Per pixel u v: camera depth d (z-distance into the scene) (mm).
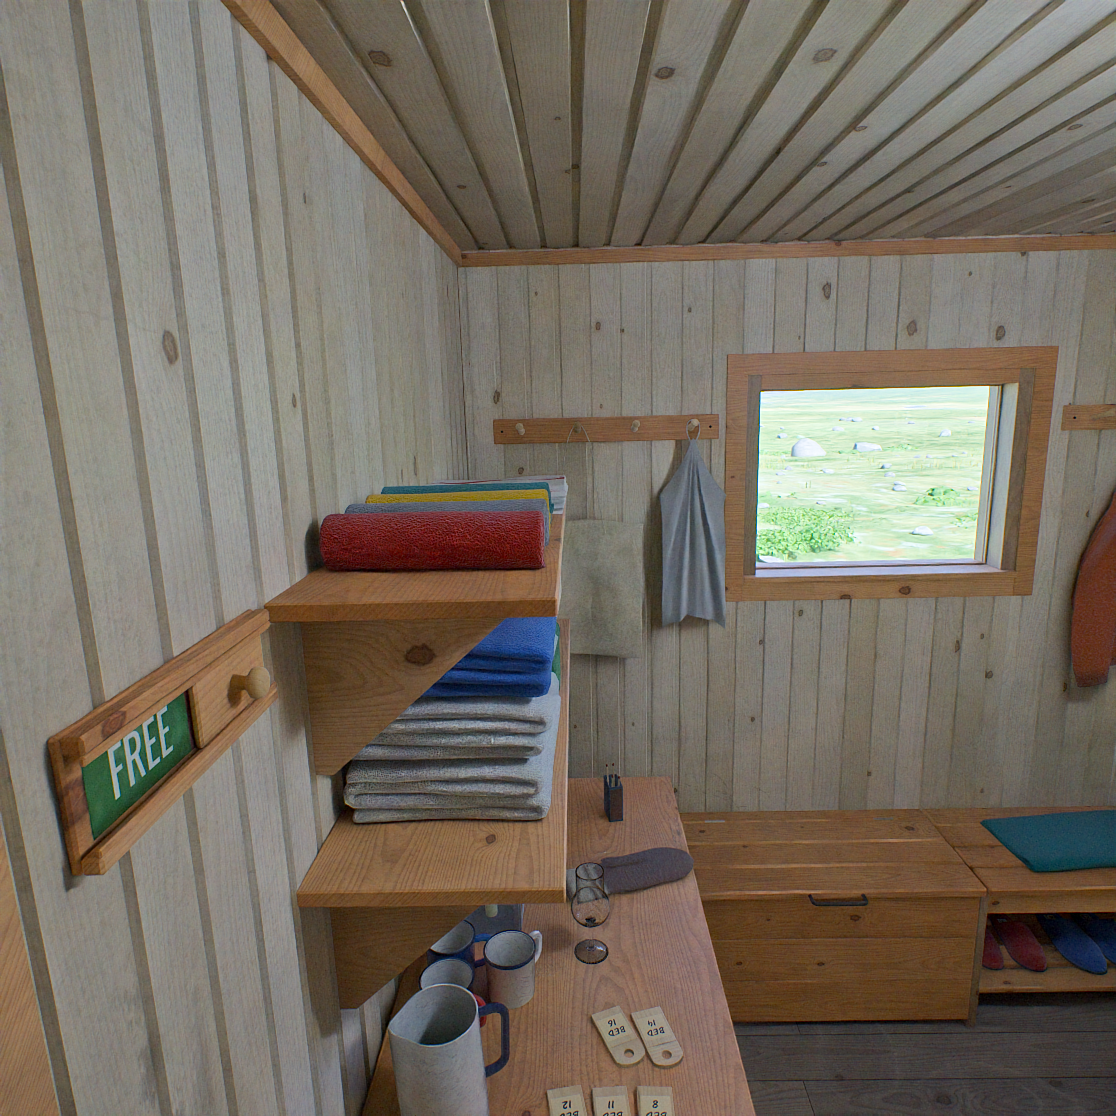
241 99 717
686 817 2330
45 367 440
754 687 2276
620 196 1532
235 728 621
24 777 413
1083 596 2142
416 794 917
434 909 897
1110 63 955
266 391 750
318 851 884
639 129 1136
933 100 1072
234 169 689
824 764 2326
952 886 1975
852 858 2104
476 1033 943
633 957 1256
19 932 397
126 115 522
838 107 1068
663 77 953
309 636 827
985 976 2098
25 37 426
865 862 2084
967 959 2023
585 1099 1004
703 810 2371
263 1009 727
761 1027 2089
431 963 1145
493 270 2040
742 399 2090
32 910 419
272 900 737
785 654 2253
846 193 1536
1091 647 2120
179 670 537
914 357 2062
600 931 1319
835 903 1934
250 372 713
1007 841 2138
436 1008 1007
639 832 1614
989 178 1452
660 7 796
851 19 816
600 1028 1109
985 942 2159
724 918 2005
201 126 643
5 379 405
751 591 2206
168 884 554
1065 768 2320
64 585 459
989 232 1989
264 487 740
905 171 1391
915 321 2049
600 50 874
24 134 424
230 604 662
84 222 474
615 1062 1057
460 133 1146
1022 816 2260
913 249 1998
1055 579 2196
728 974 2041
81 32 479
